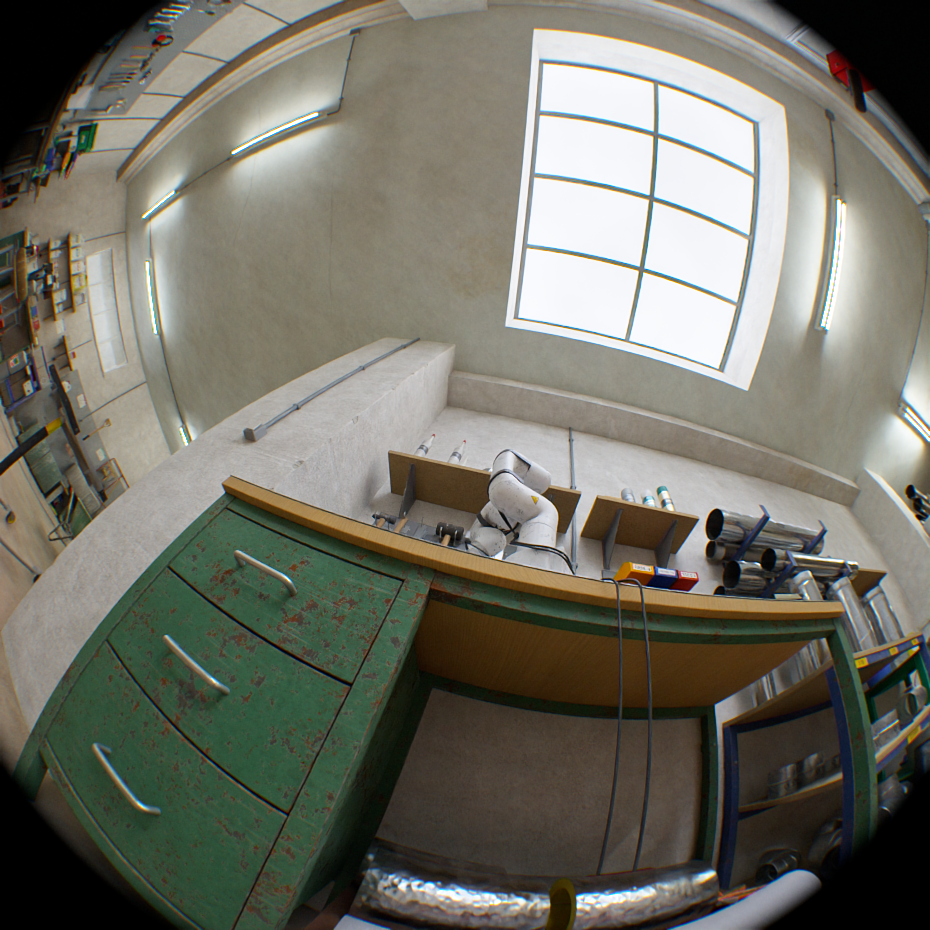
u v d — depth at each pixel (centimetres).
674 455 209.9
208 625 31.8
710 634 36.5
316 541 49.1
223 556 42.5
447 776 55.5
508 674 65.8
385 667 33.1
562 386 223.9
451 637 60.2
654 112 110.1
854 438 146.0
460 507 144.6
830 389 142.0
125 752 10.4
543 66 108.2
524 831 41.2
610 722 67.9
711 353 214.5
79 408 238.8
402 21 66.1
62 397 54.6
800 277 114.2
